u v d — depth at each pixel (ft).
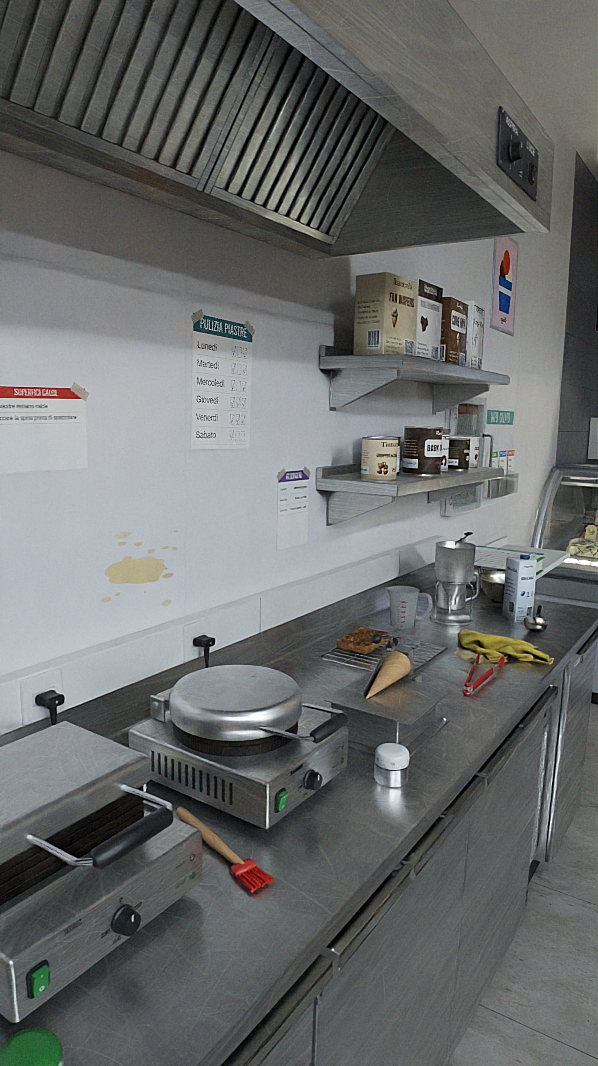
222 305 5.146
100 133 3.734
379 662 4.983
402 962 3.845
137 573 4.720
